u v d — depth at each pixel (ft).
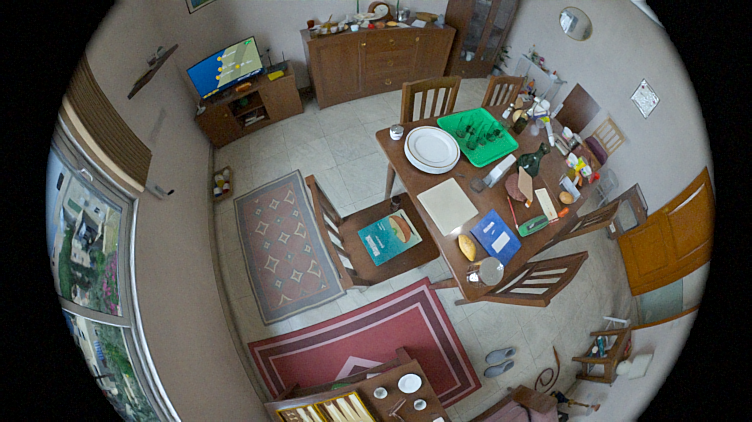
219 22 3.248
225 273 4.484
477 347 4.056
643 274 3.502
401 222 3.770
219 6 2.757
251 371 3.398
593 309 4.196
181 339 2.000
